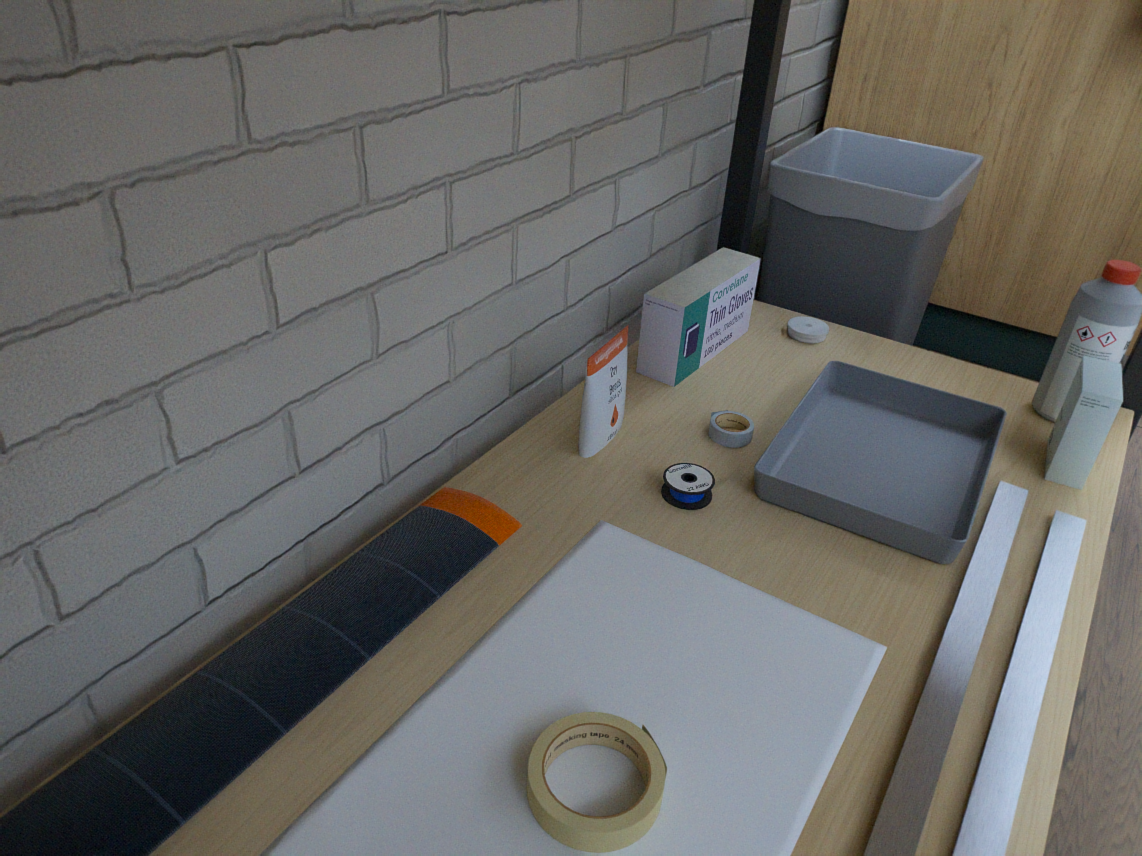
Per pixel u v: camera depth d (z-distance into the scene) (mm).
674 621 801
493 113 878
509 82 883
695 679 747
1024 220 1566
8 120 509
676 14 1123
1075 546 910
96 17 530
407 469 959
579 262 1127
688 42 1176
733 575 859
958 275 1668
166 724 664
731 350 1252
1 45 493
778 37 1223
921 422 1112
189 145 610
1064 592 850
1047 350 1650
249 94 636
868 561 887
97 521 649
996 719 718
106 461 638
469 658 753
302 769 655
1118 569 1236
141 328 626
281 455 788
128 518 671
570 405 1105
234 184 651
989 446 1052
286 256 716
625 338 1012
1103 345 1061
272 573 831
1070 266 1558
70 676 676
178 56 582
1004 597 854
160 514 696
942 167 1539
